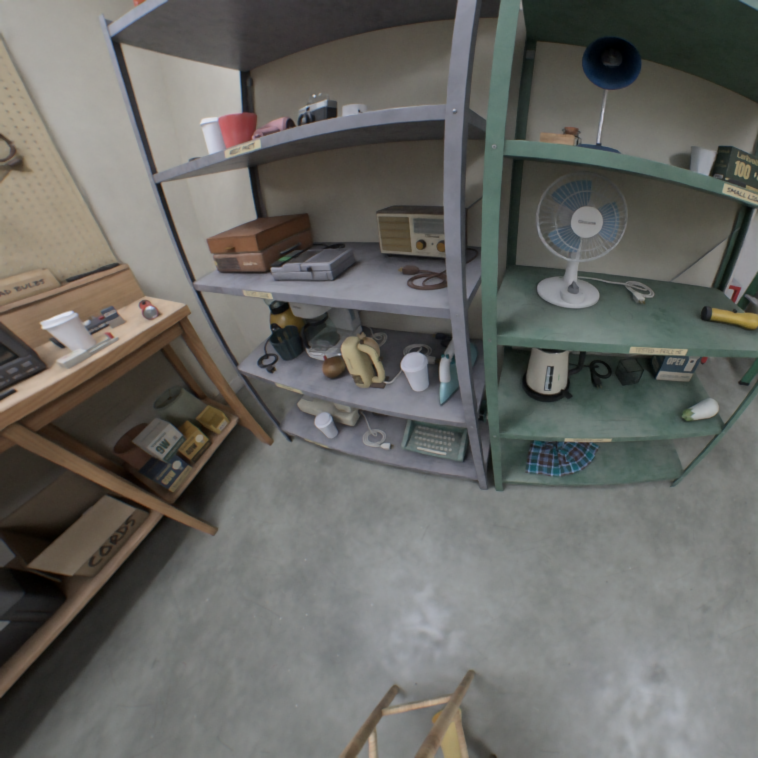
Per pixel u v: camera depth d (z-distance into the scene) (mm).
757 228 2087
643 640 509
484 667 412
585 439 816
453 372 853
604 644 507
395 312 551
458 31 277
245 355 1163
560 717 290
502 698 330
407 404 781
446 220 449
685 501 1041
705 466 1213
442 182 811
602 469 1080
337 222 850
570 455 1131
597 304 766
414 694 292
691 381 1088
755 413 1556
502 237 924
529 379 935
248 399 1059
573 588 704
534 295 771
